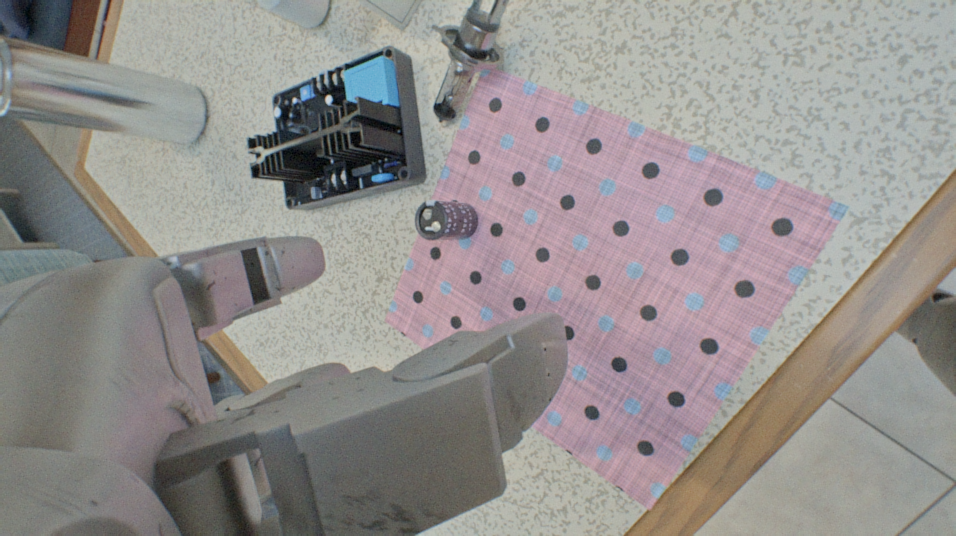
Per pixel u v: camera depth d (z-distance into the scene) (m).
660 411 0.278
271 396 0.175
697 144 0.260
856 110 0.225
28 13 1.219
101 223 2.065
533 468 0.322
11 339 0.071
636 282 0.279
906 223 0.220
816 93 0.232
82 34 1.252
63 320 0.076
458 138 0.329
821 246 0.235
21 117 0.350
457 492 0.088
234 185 0.449
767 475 0.916
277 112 0.380
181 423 0.091
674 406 0.274
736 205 0.252
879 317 0.227
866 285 0.228
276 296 0.178
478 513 0.346
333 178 0.355
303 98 0.374
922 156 0.215
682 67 0.260
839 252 0.233
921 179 0.216
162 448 0.078
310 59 0.391
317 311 0.408
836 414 0.855
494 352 0.104
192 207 0.484
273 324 0.437
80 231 2.173
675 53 0.261
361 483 0.080
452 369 0.093
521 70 0.305
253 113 0.429
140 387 0.075
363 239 0.378
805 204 0.237
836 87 0.228
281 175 0.347
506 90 0.309
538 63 0.299
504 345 0.107
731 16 0.247
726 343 0.259
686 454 0.273
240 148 0.441
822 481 0.873
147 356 0.083
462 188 0.330
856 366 0.233
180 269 0.137
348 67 0.342
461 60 0.282
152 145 0.511
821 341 0.239
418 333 0.357
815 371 0.241
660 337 0.275
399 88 0.326
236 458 0.083
